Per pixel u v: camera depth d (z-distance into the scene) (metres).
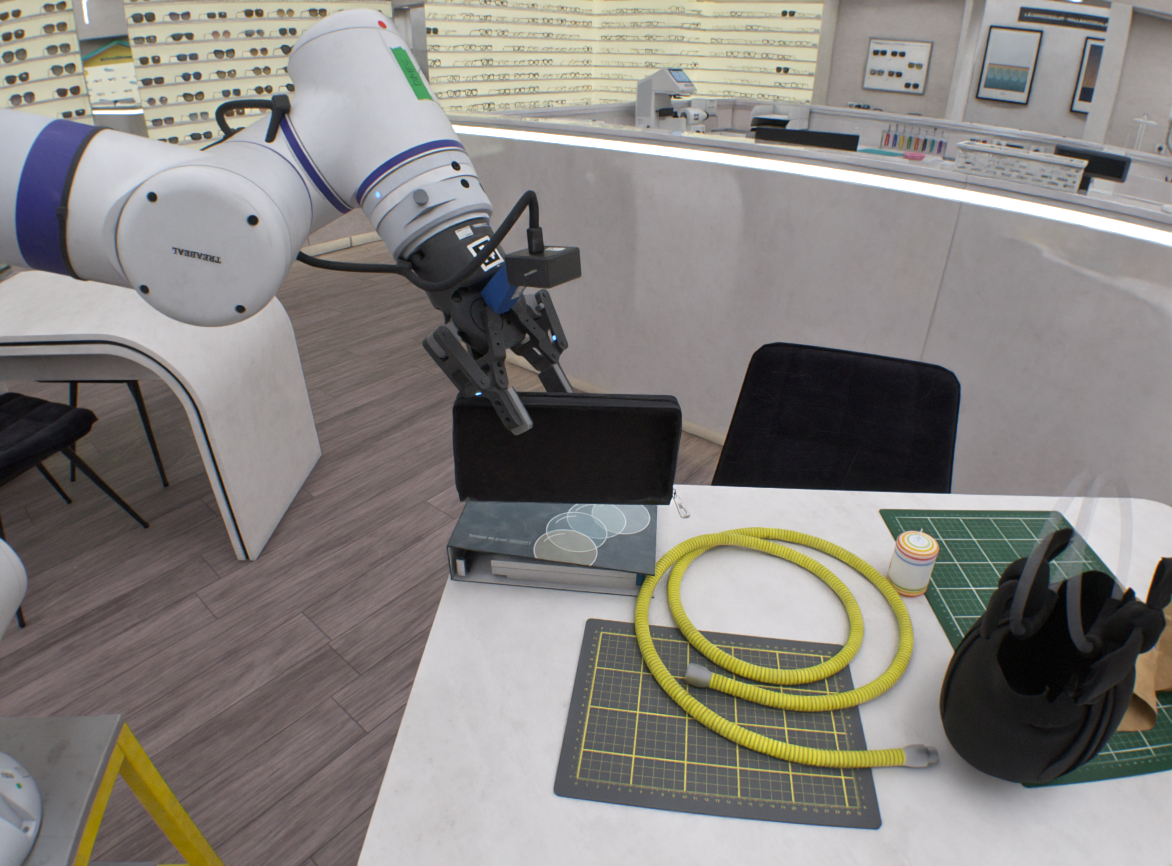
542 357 0.569
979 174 1.563
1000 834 0.533
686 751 0.614
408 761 0.601
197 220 0.353
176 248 0.357
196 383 1.622
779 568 0.844
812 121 4.128
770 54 5.695
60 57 3.186
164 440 2.488
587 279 2.555
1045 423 1.692
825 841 0.538
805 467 1.304
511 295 0.517
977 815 0.551
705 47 6.200
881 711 0.655
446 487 2.257
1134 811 0.536
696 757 0.608
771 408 1.288
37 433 1.641
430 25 4.975
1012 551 0.870
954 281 1.710
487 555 0.852
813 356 1.245
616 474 0.576
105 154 0.346
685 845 0.537
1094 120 4.282
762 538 0.896
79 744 0.720
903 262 1.778
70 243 0.348
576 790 0.578
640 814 0.562
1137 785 0.560
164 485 2.216
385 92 0.479
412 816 0.554
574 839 0.541
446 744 0.618
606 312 2.560
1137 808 0.538
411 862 0.518
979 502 0.974
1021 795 0.564
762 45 5.700
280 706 1.476
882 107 5.561
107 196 0.343
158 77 3.535
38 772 0.678
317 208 0.507
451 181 0.496
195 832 0.907
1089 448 1.638
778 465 1.315
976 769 0.592
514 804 0.568
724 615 0.772
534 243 0.471
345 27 0.472
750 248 2.062
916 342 1.843
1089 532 0.909
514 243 2.737
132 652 1.582
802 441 1.300
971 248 1.649
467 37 5.220
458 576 0.817
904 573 0.783
